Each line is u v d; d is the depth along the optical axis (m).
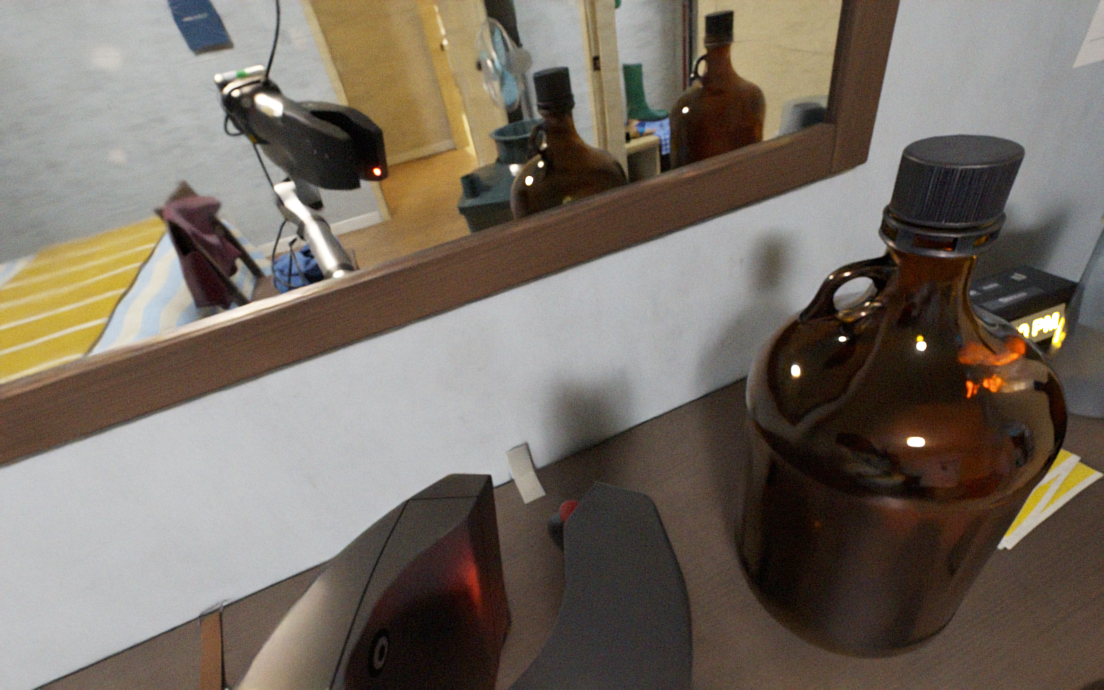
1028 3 0.522
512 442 0.560
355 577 0.102
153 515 0.438
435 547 0.114
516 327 0.484
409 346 0.450
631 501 0.132
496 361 0.495
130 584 0.465
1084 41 0.581
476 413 0.519
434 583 0.116
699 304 0.562
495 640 0.155
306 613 0.094
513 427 0.549
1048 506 0.447
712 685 0.385
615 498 0.133
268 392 0.421
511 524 0.528
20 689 0.477
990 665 0.366
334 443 0.472
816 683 0.375
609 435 0.617
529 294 0.470
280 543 0.507
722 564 0.458
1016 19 0.527
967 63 0.532
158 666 0.469
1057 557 0.417
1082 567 0.408
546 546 0.501
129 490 0.418
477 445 0.542
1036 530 0.436
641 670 0.082
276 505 0.482
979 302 0.586
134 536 0.442
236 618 0.494
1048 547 0.424
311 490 0.489
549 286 0.474
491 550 0.150
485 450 0.550
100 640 0.484
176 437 0.411
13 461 0.373
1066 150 0.679
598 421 0.597
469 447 0.539
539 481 0.567
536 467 0.596
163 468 0.420
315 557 0.535
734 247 0.539
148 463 0.413
